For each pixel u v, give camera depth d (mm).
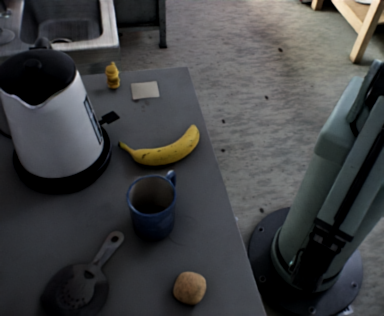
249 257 1578
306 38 2764
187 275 608
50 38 1260
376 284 1611
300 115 2234
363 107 910
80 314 579
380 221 1817
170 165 789
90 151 713
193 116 887
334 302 1493
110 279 627
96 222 690
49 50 647
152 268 646
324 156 977
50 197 713
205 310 611
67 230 674
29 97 716
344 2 2620
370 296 1575
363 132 856
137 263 649
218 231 703
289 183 1907
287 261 1463
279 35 2753
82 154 698
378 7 2315
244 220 1745
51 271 626
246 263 669
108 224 690
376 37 2869
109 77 887
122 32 2362
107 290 606
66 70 617
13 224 671
